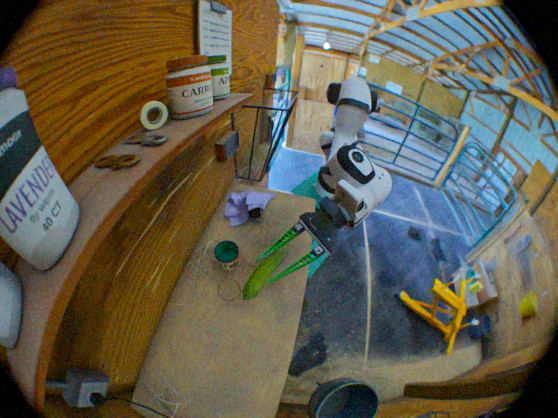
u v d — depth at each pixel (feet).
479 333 2.108
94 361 0.521
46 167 0.220
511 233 2.336
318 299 4.384
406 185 8.423
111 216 0.450
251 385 1.155
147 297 1.309
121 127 0.787
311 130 8.626
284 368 1.300
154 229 1.366
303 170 8.374
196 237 2.203
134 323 1.092
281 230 2.482
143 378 0.967
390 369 2.760
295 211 2.738
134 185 0.539
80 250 0.325
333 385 1.625
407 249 5.506
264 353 1.408
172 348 1.311
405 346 3.143
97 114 0.575
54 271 0.247
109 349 0.721
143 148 0.718
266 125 4.518
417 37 6.991
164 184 1.397
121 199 0.487
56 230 0.262
